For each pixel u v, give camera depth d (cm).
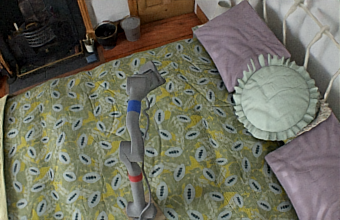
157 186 122.3
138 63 164.8
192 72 158.2
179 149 132.2
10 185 124.0
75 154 131.8
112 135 138.5
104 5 249.6
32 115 145.4
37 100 151.9
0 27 218.4
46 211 117.1
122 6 259.0
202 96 148.1
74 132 138.7
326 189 101.0
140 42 276.0
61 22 245.8
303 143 115.4
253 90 136.5
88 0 237.3
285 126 124.8
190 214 115.8
